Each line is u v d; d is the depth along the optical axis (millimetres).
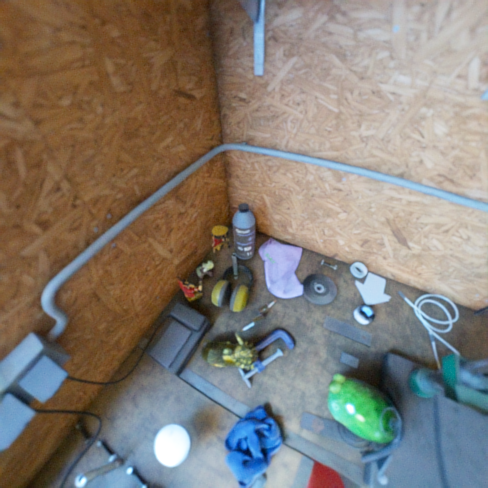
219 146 646
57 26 223
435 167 424
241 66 490
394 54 331
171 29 363
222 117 626
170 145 492
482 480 247
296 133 551
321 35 367
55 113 261
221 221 896
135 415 498
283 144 594
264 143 622
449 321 586
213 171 705
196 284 774
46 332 354
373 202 573
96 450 441
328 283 720
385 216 582
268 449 436
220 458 431
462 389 324
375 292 694
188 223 680
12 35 197
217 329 655
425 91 344
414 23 292
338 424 451
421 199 491
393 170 484
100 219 395
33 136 248
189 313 619
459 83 311
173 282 718
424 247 575
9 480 362
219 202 821
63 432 450
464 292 592
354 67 380
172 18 354
